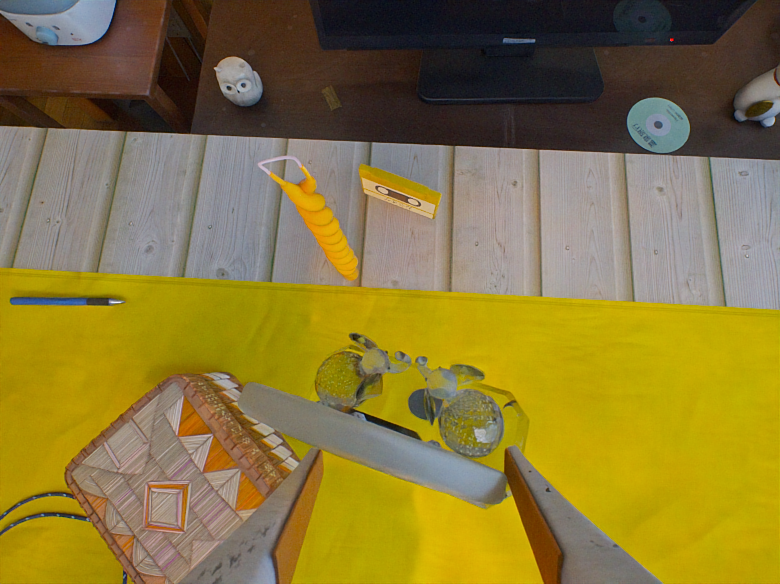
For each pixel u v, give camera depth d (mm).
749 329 482
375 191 503
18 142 550
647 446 457
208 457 357
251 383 126
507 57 804
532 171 529
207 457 357
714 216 512
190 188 532
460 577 433
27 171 540
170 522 346
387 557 438
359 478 454
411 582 432
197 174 536
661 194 519
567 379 473
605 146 779
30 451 466
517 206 519
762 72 806
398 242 512
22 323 497
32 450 466
